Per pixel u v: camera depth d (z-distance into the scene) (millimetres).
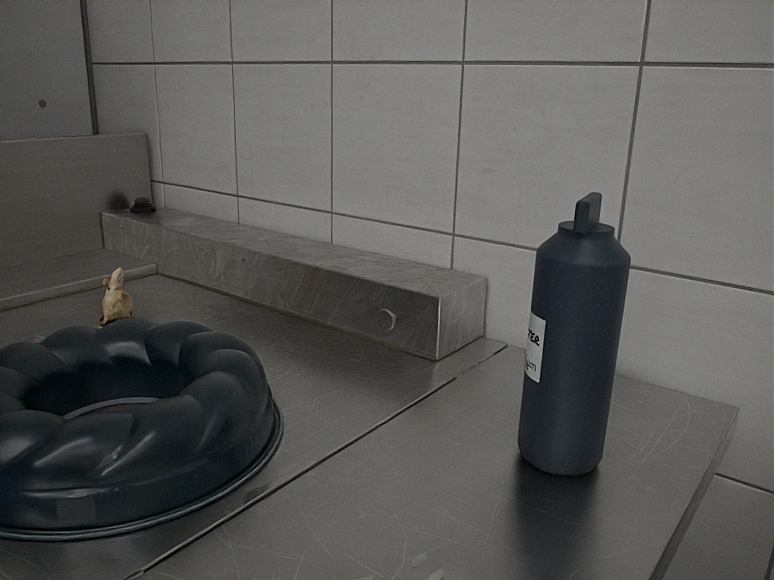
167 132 1099
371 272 770
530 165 713
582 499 476
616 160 655
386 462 518
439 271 781
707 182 607
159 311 843
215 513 452
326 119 877
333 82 855
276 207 976
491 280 776
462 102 746
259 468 503
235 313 843
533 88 690
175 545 419
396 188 831
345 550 418
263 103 943
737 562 671
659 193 636
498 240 758
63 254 1042
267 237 930
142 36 1082
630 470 514
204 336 594
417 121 789
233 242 896
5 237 965
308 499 469
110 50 1147
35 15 1095
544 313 475
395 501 469
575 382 475
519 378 673
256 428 512
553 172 698
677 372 665
